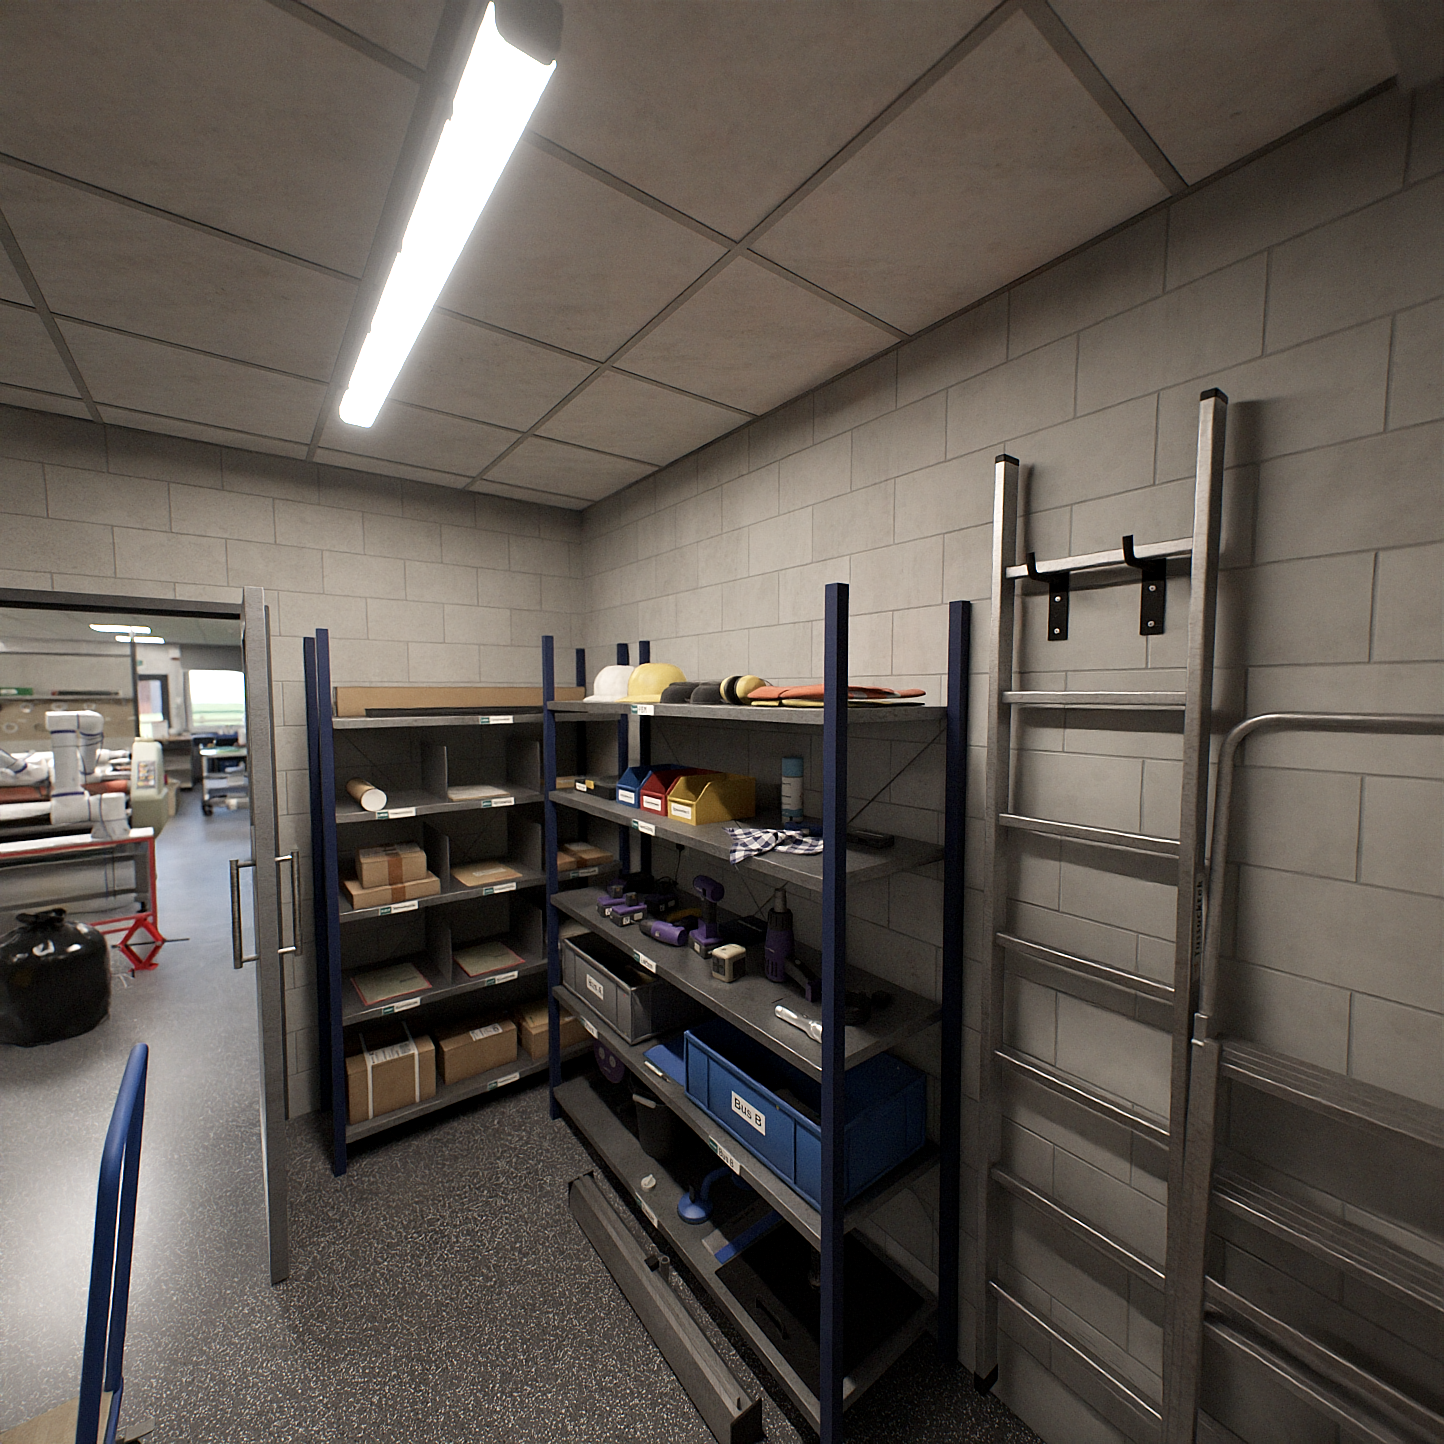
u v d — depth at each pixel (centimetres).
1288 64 96.9
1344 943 107.7
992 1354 155.7
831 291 148.7
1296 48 94.6
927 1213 174.0
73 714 438.9
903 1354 171.6
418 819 289.8
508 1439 152.9
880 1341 160.4
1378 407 102.4
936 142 109.0
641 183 117.3
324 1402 161.3
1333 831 108.1
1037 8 88.0
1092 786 137.7
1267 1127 116.8
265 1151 210.1
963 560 159.7
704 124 105.3
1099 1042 138.7
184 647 1233.1
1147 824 129.7
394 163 113.3
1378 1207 106.1
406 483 280.7
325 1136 255.3
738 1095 169.8
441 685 293.0
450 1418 157.4
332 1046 231.0
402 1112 247.7
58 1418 139.5
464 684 299.1
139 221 127.8
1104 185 118.7
